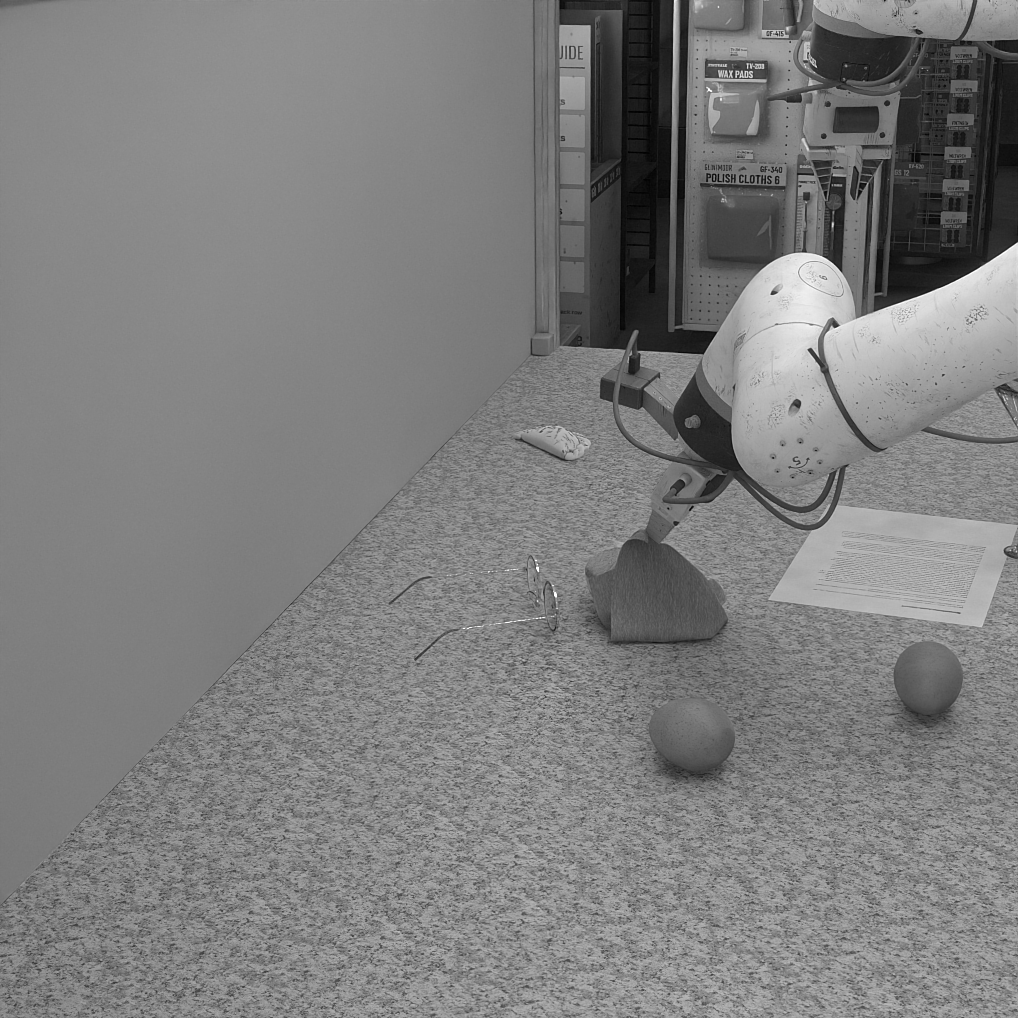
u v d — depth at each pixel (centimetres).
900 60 191.2
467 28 234.6
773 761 158.6
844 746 161.0
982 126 626.5
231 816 150.9
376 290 209.2
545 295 278.7
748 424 152.6
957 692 164.4
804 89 192.6
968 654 178.2
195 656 169.3
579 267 551.8
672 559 183.5
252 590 181.1
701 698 170.0
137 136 150.2
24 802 141.0
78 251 142.3
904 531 208.7
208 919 136.8
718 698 170.0
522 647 180.9
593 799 152.8
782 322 157.1
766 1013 125.4
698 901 138.3
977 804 151.3
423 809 151.6
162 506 160.2
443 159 229.3
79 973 130.6
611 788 154.5
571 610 189.1
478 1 238.3
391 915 137.0
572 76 533.7
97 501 148.6
